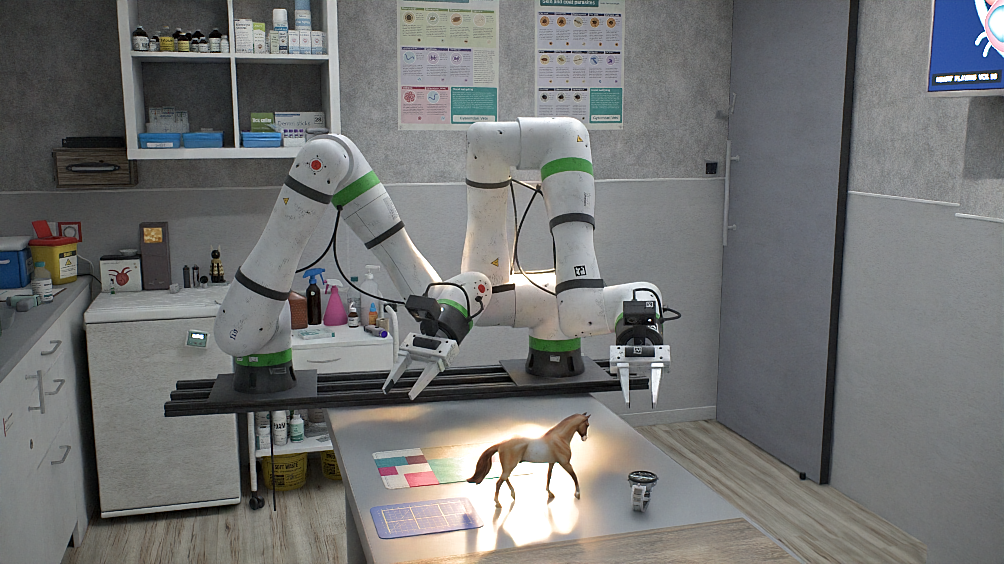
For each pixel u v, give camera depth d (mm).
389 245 2185
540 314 2327
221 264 3917
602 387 2348
